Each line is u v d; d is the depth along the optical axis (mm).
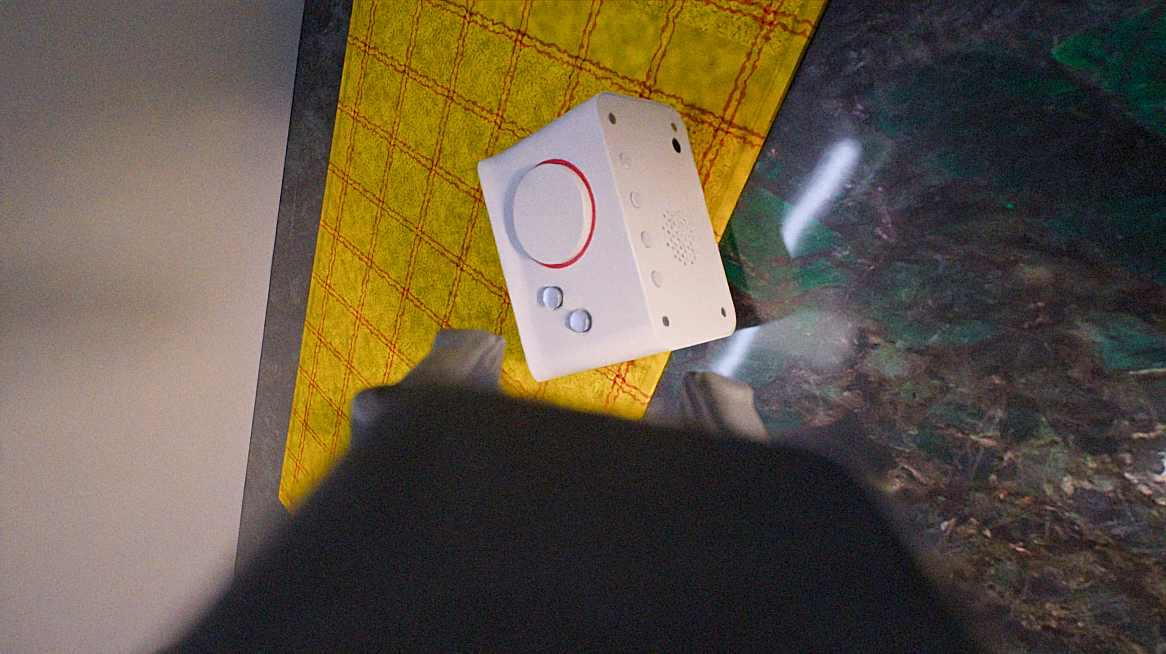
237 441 744
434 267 488
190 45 511
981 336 271
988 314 269
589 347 297
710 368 356
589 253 289
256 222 625
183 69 516
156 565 752
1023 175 254
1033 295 258
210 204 585
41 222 500
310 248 608
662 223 296
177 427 678
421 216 490
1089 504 256
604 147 276
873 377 302
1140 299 237
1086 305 248
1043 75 246
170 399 656
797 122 307
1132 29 228
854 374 307
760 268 329
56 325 545
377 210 524
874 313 297
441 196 472
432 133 468
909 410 294
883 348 297
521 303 319
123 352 597
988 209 263
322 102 560
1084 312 248
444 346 120
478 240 453
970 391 277
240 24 528
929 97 271
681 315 291
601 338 291
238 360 690
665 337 278
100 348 580
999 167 259
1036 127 250
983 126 261
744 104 318
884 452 303
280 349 676
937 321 281
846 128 294
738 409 114
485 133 434
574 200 284
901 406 296
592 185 282
